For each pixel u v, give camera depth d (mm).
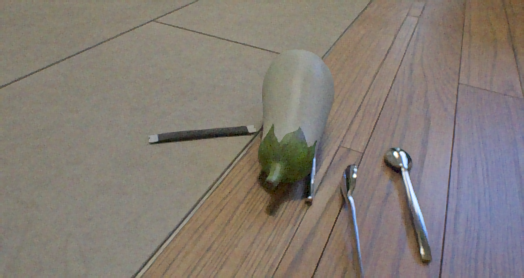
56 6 694
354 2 836
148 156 371
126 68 516
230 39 621
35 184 331
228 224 309
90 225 299
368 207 334
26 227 294
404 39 672
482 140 430
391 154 382
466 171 383
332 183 356
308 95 358
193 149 384
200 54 567
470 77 563
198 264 277
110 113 426
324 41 641
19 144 373
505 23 785
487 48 663
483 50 654
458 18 792
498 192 361
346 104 476
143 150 378
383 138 421
